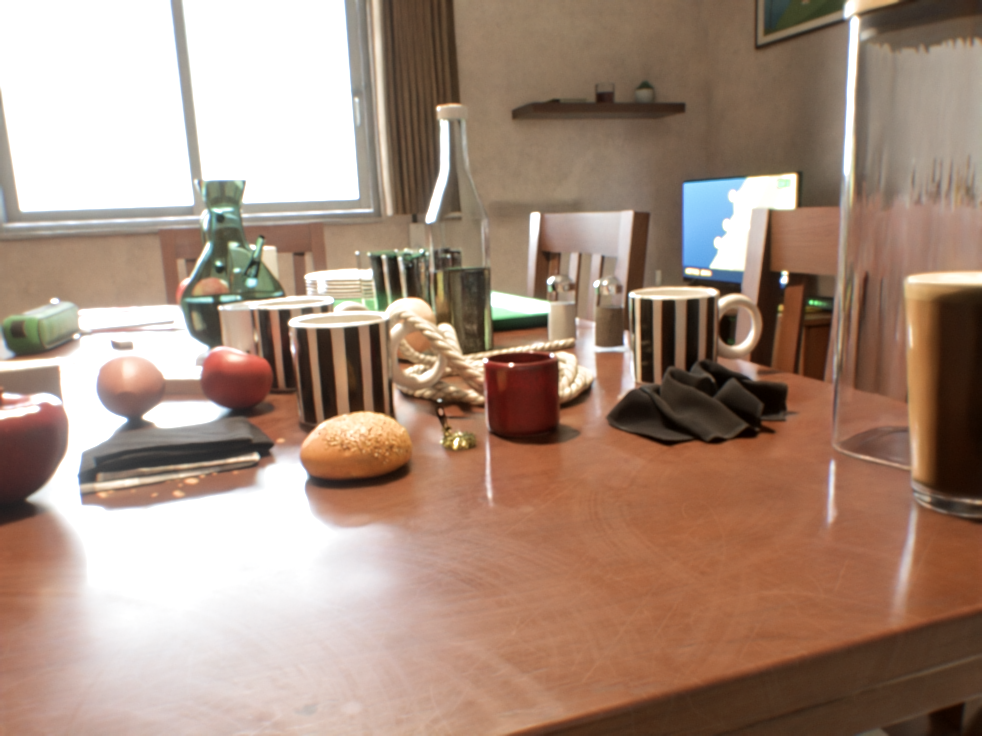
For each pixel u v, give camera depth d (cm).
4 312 285.2
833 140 295.5
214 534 44.5
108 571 40.3
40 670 31.6
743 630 32.3
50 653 32.8
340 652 31.9
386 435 52.9
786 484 48.5
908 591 34.9
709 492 47.7
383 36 302.7
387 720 27.5
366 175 325.1
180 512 48.1
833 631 31.9
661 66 354.2
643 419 62.0
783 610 33.7
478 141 332.3
